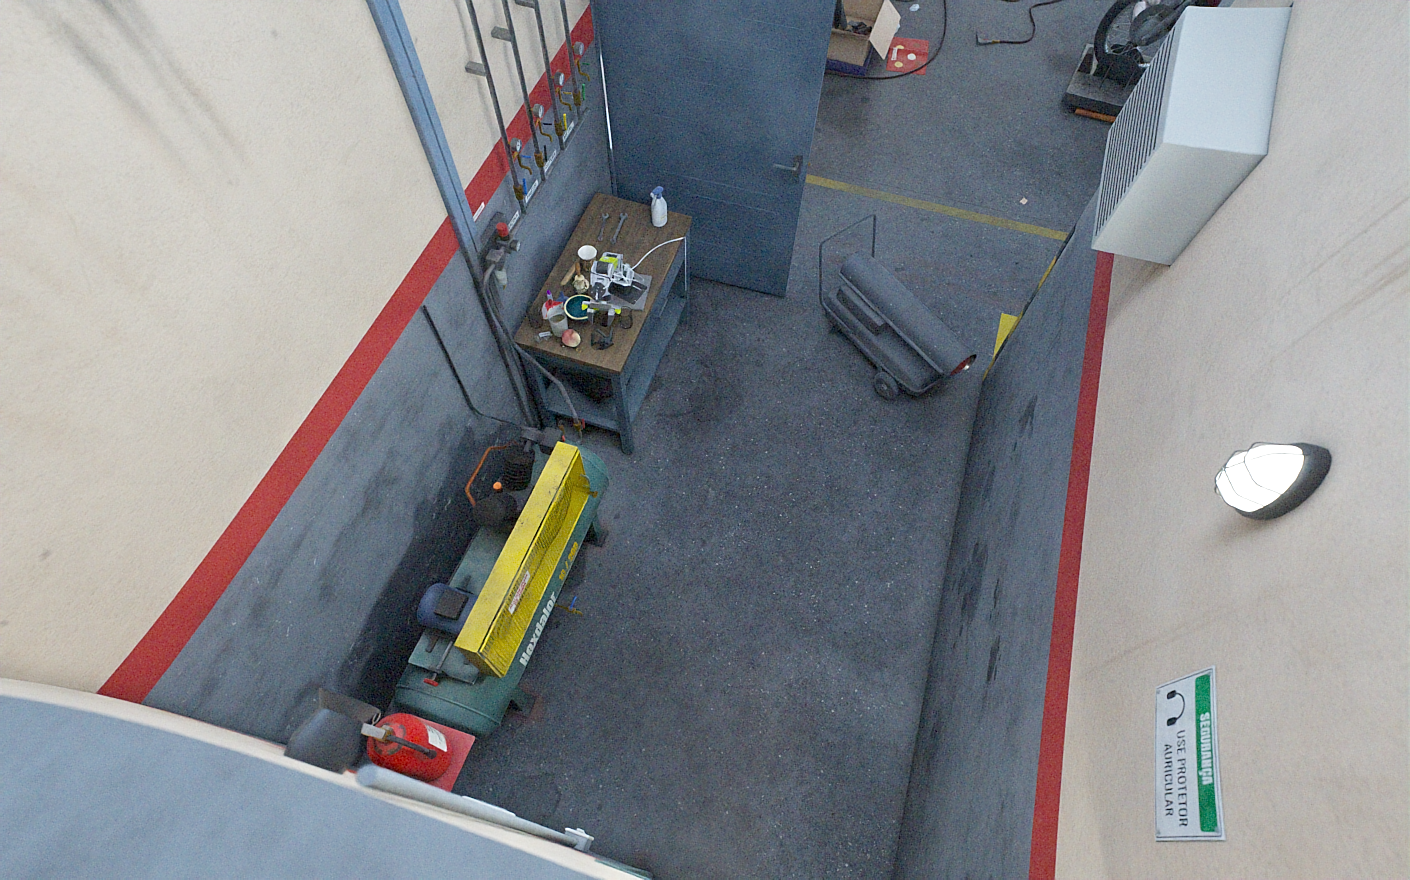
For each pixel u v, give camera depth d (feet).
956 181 17.738
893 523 13.547
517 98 10.297
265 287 7.002
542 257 12.441
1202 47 7.120
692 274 16.183
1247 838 4.274
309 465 8.316
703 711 11.937
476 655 8.945
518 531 9.509
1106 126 18.680
